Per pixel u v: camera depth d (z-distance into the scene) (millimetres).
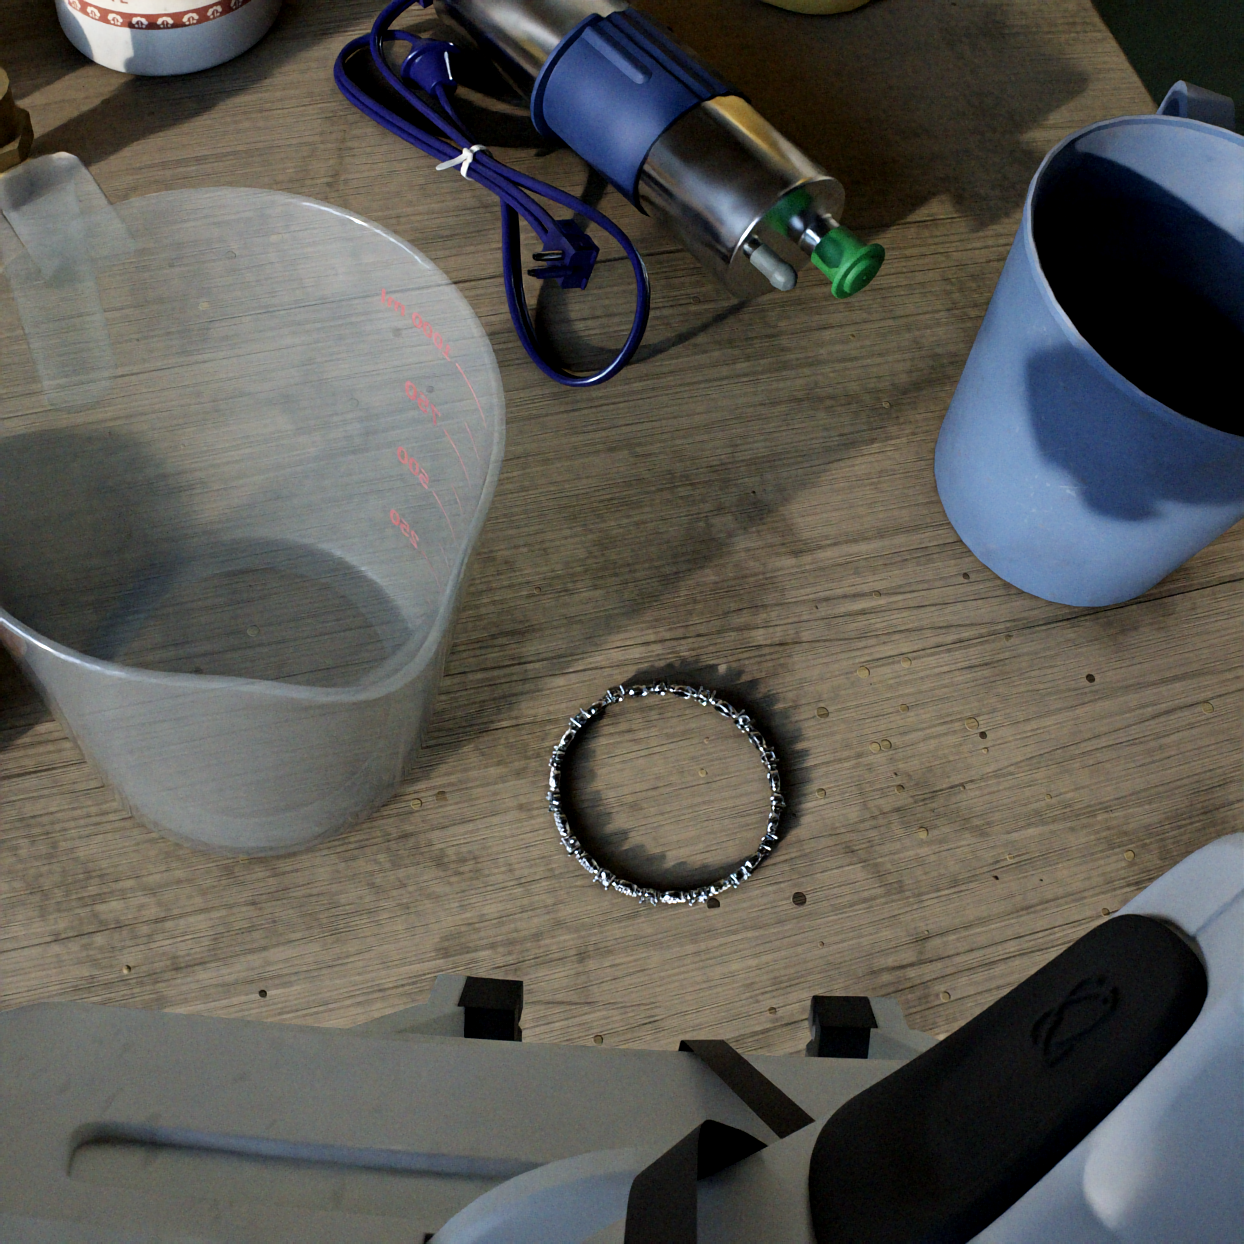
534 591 458
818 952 420
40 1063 193
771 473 488
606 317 507
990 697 463
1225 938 94
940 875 435
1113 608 484
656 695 448
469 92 544
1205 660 480
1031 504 440
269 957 399
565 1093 196
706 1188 109
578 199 483
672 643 457
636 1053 211
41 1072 190
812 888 428
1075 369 386
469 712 438
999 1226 84
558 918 415
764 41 578
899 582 477
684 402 496
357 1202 170
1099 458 402
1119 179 437
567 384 483
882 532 484
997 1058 102
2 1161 166
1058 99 588
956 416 467
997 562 476
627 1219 100
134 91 525
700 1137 109
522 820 426
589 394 492
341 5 557
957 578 480
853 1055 246
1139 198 445
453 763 430
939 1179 94
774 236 477
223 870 407
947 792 447
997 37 600
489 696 441
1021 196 560
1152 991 93
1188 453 382
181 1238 153
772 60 574
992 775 452
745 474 486
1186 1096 85
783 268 462
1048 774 454
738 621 463
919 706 459
